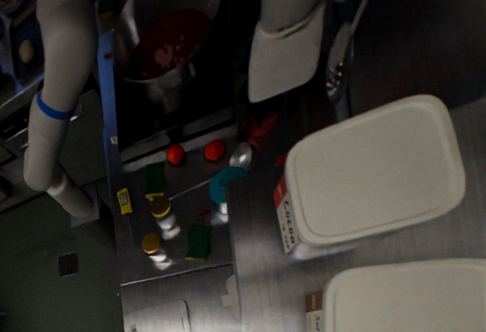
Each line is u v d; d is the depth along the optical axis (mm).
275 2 352
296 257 301
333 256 289
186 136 843
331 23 481
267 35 389
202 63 682
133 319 921
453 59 278
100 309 2001
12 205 2167
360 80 436
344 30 349
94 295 2024
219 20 743
